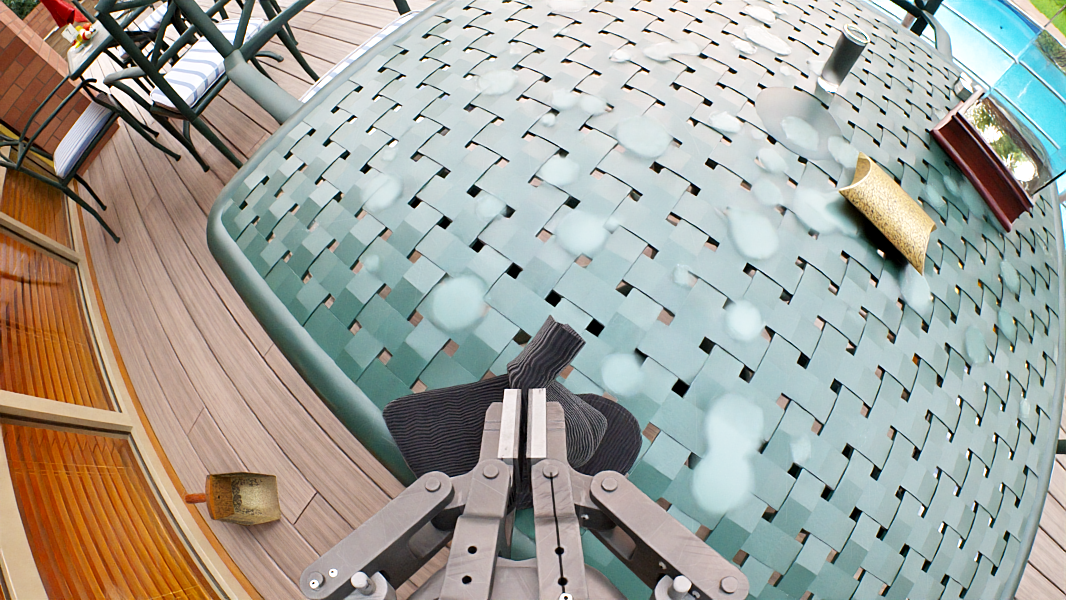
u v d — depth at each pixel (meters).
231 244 0.306
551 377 0.164
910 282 0.248
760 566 0.200
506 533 0.121
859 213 0.272
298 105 0.458
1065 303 0.220
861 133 0.304
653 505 0.107
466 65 0.353
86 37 0.781
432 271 0.281
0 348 1.204
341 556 0.092
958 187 0.278
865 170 0.264
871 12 0.387
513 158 0.308
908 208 0.241
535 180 1.159
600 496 0.112
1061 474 0.649
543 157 0.306
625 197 0.291
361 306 0.275
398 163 0.316
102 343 1.061
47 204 1.342
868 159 0.265
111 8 0.440
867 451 0.214
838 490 0.209
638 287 0.266
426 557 0.113
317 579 0.083
